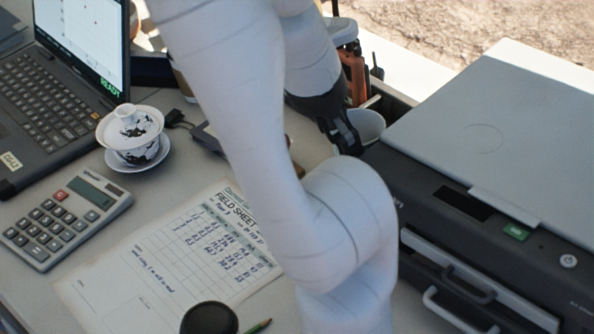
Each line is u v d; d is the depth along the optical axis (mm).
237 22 641
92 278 1137
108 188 1239
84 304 1104
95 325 1075
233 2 637
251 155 679
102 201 1224
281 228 702
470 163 998
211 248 1151
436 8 2882
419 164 1025
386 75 1397
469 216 951
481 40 2712
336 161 744
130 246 1173
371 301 782
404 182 1005
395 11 2898
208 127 1326
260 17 653
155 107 1407
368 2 2962
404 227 1032
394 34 2795
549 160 986
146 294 1104
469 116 1062
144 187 1262
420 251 1022
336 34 1011
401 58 1427
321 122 1061
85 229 1191
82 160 1326
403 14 2879
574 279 869
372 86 1281
